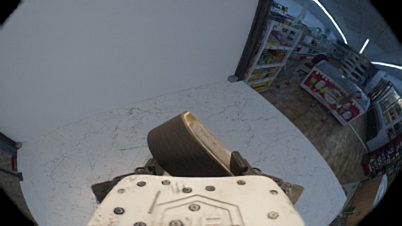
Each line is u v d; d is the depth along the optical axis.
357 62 1.945
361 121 1.601
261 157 0.377
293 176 0.315
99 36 0.229
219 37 0.408
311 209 0.190
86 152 0.335
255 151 0.394
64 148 0.321
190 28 0.333
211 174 0.108
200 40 0.391
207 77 0.587
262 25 0.377
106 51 0.278
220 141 0.419
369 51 1.683
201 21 0.322
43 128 0.319
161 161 0.110
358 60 1.880
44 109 0.275
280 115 0.518
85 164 0.302
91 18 0.172
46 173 0.215
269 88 2.004
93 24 0.190
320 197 0.220
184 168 0.108
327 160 1.046
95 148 0.353
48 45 0.151
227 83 0.651
